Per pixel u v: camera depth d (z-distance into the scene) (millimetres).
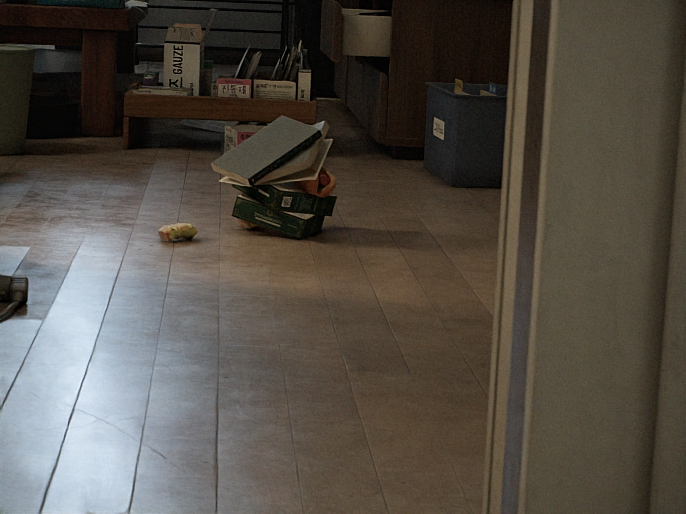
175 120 4801
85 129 4295
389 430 1739
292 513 1467
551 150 953
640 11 942
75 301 2300
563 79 946
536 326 971
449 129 3669
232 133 3931
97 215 3043
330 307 2336
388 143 4073
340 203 3328
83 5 4232
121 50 5189
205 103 4036
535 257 980
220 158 2910
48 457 1595
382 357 2057
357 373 1972
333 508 1485
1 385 1847
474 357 2079
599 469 989
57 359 1974
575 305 970
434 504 1509
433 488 1555
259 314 2270
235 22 7269
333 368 1991
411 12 4021
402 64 4042
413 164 4019
